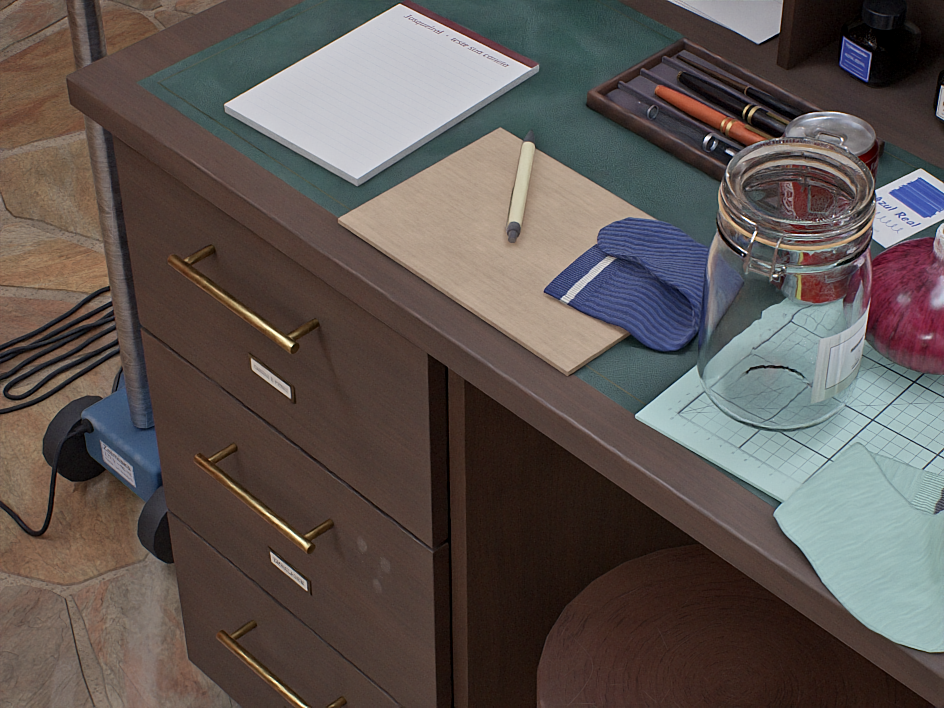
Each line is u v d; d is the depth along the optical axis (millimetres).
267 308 1654
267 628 1954
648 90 1667
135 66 1708
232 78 1694
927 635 1239
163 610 2301
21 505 2425
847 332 1308
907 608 1255
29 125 3003
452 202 1559
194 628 2091
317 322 1601
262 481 1812
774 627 1615
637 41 1732
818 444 1362
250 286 1658
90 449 2382
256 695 2052
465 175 1584
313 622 1871
